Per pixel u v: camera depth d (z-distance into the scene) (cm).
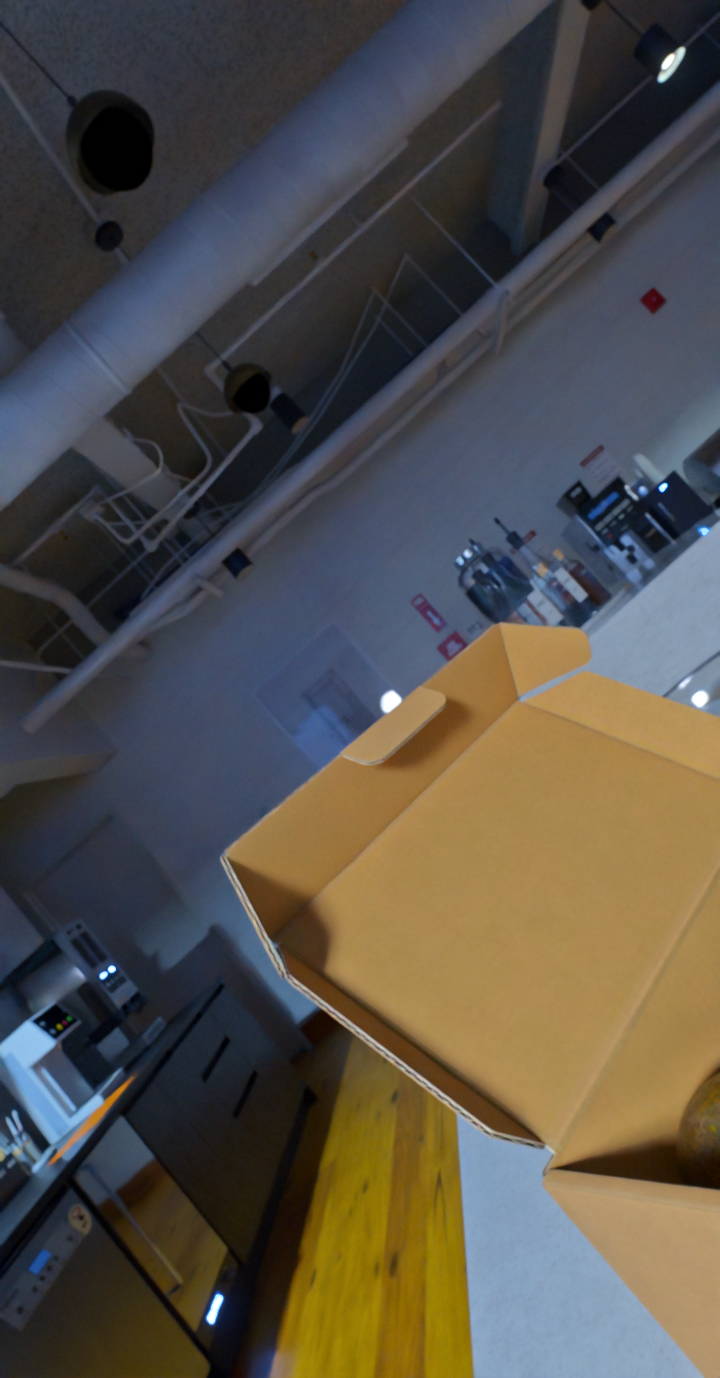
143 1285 242.7
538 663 62.1
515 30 271.4
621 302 539.4
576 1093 38.6
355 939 46.9
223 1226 291.4
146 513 535.9
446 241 530.4
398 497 546.2
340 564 547.6
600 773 56.3
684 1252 29.8
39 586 454.3
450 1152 265.3
